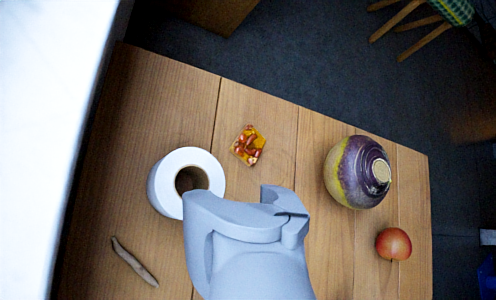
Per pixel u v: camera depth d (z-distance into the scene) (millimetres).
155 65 369
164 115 364
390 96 2162
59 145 129
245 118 431
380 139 615
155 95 362
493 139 3477
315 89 1700
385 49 2261
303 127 493
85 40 143
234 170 405
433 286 2059
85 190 300
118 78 340
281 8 1673
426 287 622
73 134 133
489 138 3383
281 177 448
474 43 3615
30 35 128
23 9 128
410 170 662
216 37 1381
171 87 376
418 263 618
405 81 2347
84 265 285
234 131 417
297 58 1665
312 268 449
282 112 473
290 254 163
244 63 1446
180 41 1271
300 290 131
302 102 1620
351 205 416
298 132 485
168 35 1244
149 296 314
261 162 433
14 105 121
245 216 184
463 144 2831
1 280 106
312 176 484
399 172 634
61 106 132
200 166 315
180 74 386
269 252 158
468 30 3664
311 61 1728
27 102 124
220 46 1385
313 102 1669
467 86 3242
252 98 445
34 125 124
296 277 142
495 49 3854
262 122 447
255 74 1471
